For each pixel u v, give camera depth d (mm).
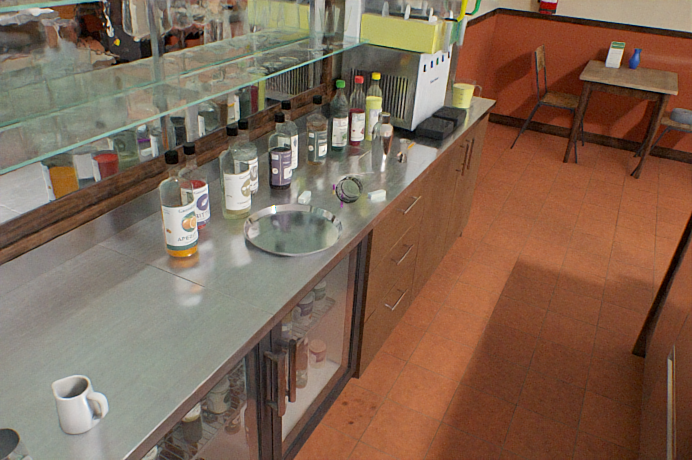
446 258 3284
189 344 1231
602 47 4804
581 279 3175
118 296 1363
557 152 4925
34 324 1257
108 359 1176
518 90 5290
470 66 4759
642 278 3222
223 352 1215
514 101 5352
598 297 3030
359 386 2357
